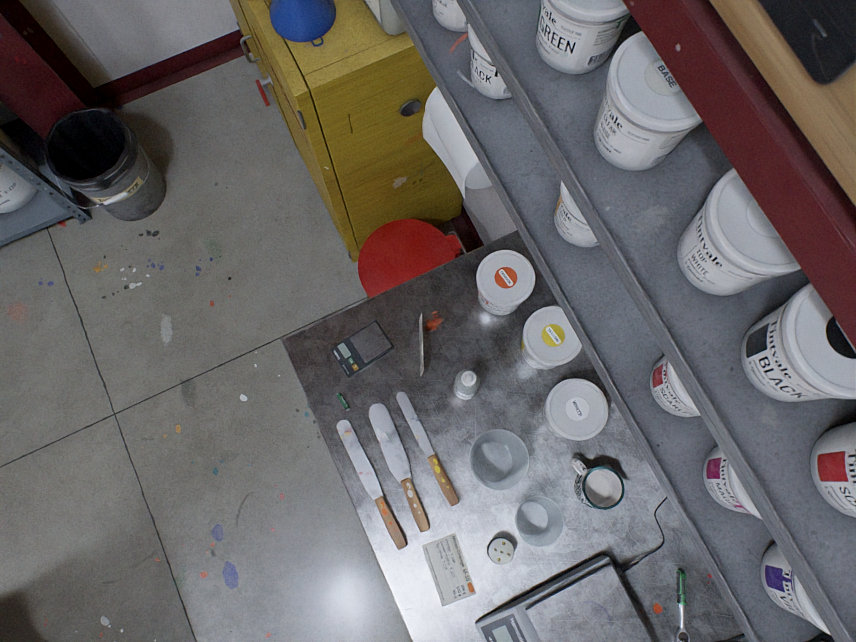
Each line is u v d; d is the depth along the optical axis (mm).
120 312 2442
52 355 2403
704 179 814
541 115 839
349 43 1427
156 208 2534
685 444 997
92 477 2290
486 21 875
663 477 971
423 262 2052
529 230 1088
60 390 2369
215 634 2158
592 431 1285
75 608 2183
